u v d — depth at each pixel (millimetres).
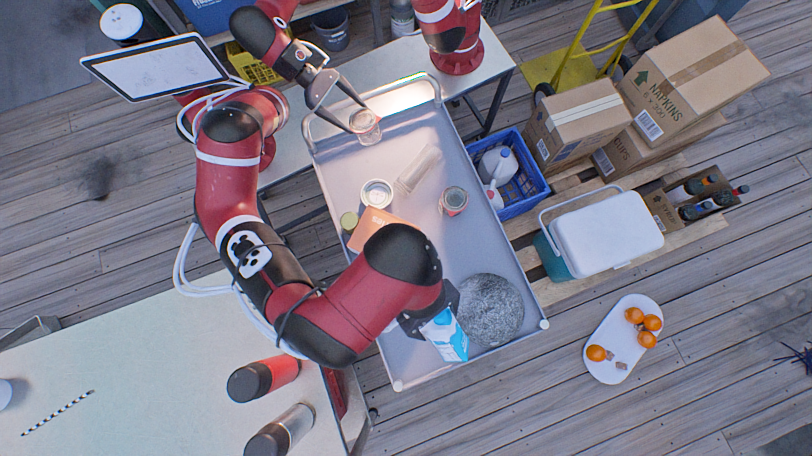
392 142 1178
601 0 1485
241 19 826
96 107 2191
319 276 1924
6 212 2035
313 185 2050
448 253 1087
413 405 1765
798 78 2176
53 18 2355
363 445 1283
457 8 1008
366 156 1167
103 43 2303
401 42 1461
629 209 1491
